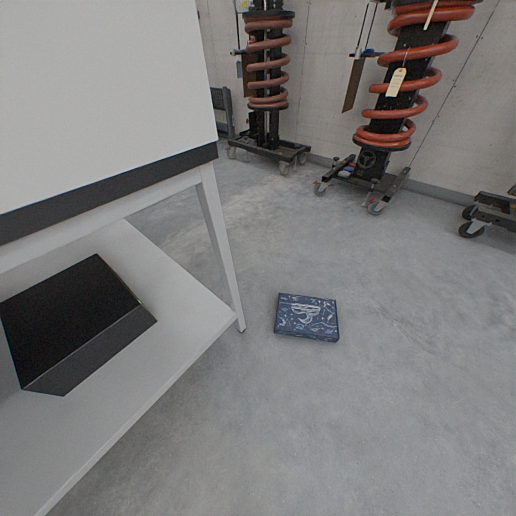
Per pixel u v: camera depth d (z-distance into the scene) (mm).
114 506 592
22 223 205
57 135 191
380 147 1341
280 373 828
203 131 302
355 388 789
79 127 200
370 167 1568
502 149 1353
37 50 161
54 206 218
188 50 239
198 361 862
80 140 205
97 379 621
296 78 1881
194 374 828
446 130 1465
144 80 221
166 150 274
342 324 970
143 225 1518
